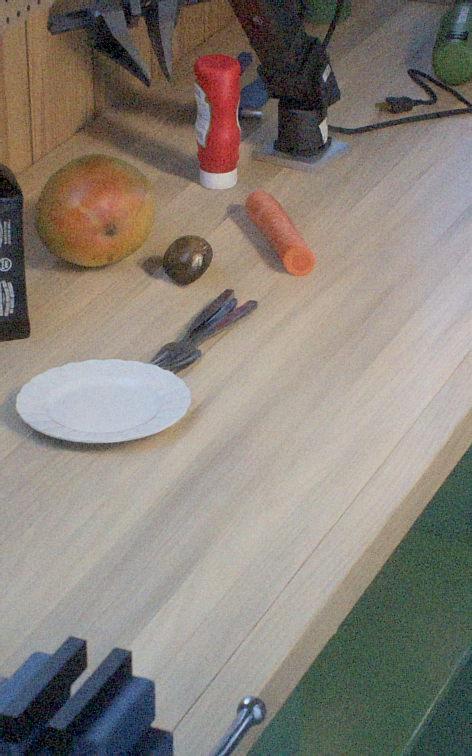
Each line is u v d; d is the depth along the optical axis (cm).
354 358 229.8
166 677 179.8
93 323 237.3
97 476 208.5
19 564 195.0
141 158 278.7
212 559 195.6
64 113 282.8
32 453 212.4
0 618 187.5
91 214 242.7
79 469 209.7
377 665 254.5
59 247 244.7
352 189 269.6
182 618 187.4
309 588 191.4
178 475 208.7
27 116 273.9
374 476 208.3
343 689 250.4
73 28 221.5
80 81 285.2
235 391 223.5
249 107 290.3
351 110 293.3
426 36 319.5
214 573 193.6
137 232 246.0
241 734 162.7
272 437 215.0
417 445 213.5
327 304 241.2
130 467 210.0
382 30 321.9
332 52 313.6
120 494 205.6
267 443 214.0
